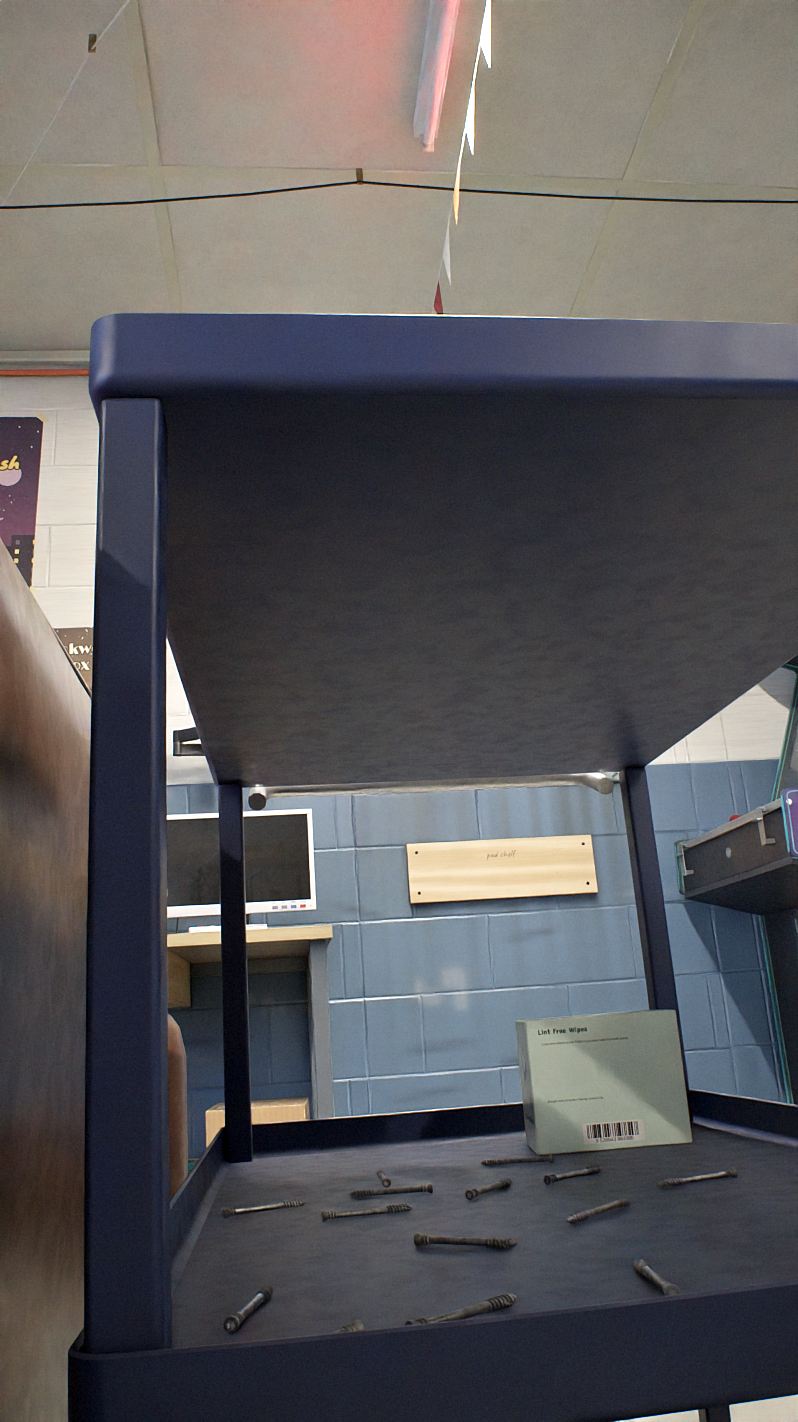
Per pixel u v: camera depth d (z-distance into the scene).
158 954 0.295
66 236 2.610
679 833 2.822
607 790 0.980
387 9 2.063
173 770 2.727
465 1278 0.417
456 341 0.363
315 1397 0.259
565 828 2.792
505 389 0.363
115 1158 0.276
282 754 0.831
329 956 2.623
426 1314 0.370
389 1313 0.374
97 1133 0.277
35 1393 0.392
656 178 2.557
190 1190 0.563
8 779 0.365
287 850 2.399
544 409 0.375
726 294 3.011
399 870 2.709
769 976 2.691
